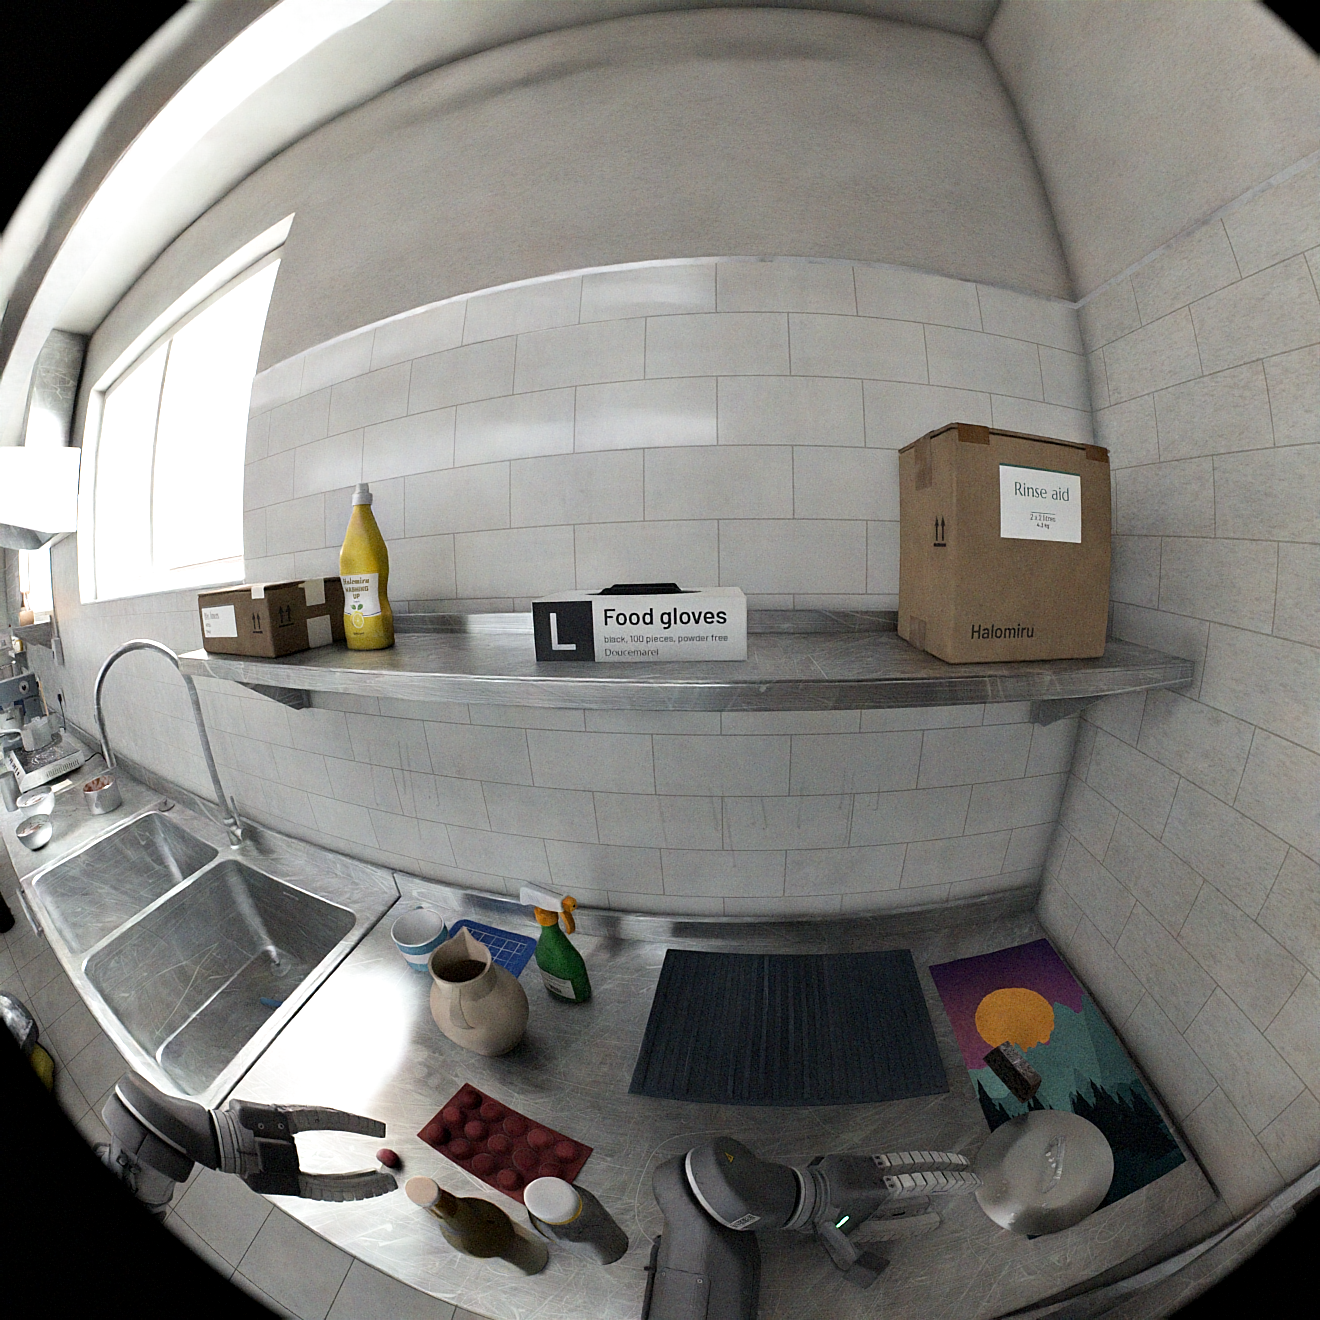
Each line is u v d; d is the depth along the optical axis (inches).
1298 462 9.33
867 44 18.80
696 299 23.56
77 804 20.68
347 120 19.96
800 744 27.33
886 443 24.53
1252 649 12.83
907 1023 20.81
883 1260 4.97
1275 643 11.47
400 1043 16.91
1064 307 22.32
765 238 22.93
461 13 13.66
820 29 18.63
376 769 28.99
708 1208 6.93
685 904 29.48
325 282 23.43
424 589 26.71
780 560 25.76
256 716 29.13
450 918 28.91
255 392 24.70
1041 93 15.57
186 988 16.31
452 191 22.32
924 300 22.98
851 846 28.34
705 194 22.46
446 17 13.49
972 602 17.58
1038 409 23.67
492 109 20.80
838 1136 14.19
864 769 27.46
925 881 28.70
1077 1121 10.90
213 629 19.08
